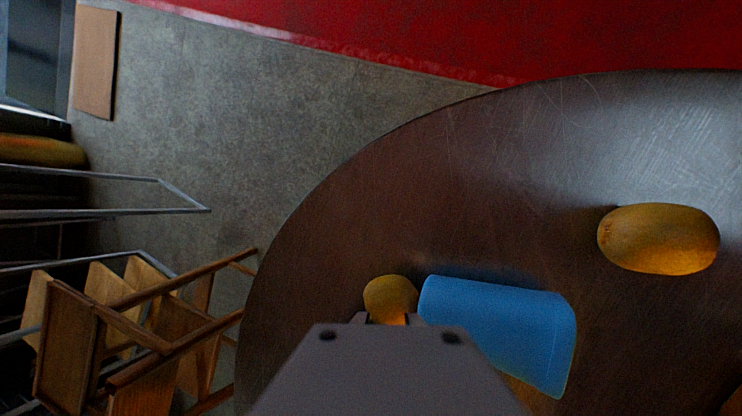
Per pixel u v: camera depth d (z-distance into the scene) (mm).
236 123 1574
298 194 1463
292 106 1438
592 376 216
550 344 170
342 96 1335
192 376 1030
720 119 184
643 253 169
